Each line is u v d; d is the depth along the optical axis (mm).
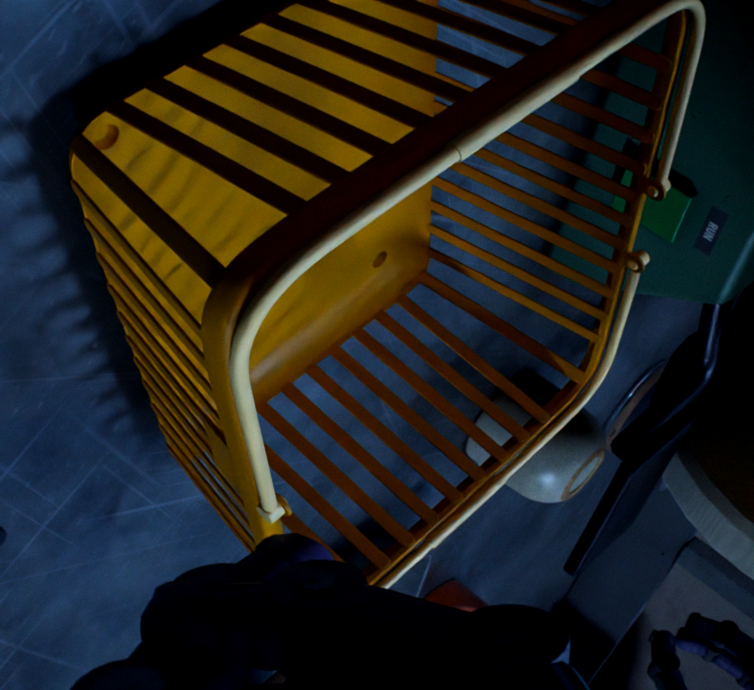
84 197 207
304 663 106
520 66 190
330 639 103
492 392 524
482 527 676
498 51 327
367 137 186
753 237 383
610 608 1102
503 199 396
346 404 332
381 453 464
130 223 245
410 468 504
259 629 105
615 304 310
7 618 316
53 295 245
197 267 174
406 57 282
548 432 334
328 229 165
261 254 163
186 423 252
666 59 232
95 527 323
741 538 431
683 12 218
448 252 389
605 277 442
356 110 285
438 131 179
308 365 338
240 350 164
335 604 105
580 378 340
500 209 310
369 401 420
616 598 1088
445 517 315
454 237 334
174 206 254
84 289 252
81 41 204
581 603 1132
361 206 168
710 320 435
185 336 199
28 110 205
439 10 216
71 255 241
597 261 299
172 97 204
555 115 385
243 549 418
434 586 680
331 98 273
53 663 357
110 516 326
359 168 173
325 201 169
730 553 438
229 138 253
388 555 311
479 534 682
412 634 99
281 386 333
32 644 338
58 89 207
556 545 909
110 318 267
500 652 94
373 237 335
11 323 240
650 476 439
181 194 253
